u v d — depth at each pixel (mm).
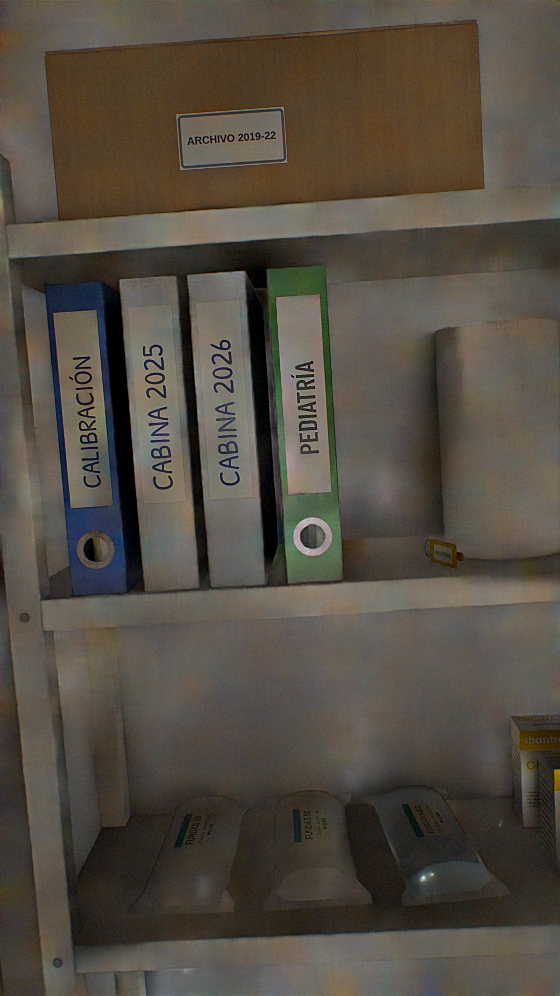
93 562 709
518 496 745
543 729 881
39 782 720
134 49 671
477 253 791
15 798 1001
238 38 669
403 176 678
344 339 936
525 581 692
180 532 705
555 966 1002
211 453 697
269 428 892
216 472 698
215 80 672
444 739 978
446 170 677
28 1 910
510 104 906
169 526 704
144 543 706
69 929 733
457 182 678
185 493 701
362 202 666
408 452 946
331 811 887
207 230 672
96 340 690
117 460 703
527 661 966
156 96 674
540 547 753
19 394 688
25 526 698
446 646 967
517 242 751
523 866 816
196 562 707
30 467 701
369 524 956
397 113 673
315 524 723
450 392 768
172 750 989
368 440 946
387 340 935
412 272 874
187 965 735
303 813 871
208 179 680
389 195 679
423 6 899
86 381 694
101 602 705
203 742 987
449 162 676
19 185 930
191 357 755
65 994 739
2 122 924
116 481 702
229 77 672
